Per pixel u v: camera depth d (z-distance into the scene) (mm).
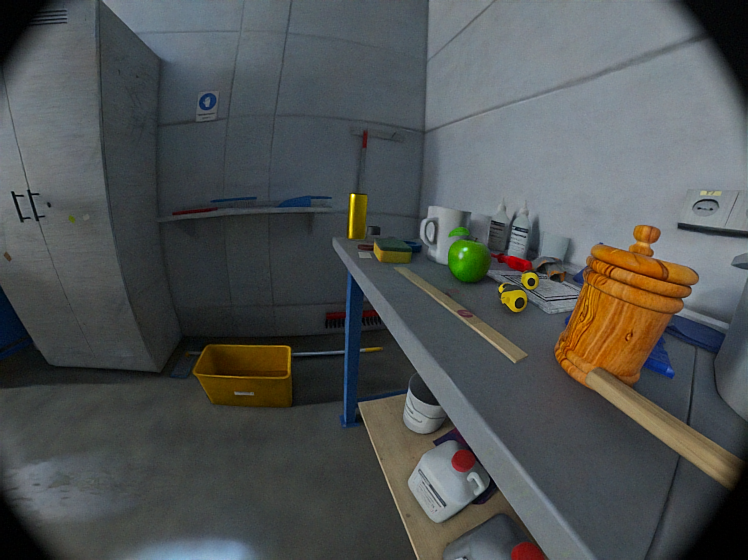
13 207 421
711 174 181
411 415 731
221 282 1328
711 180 183
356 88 1120
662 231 277
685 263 239
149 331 933
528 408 119
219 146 1032
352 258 466
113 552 249
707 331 176
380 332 1762
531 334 215
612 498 52
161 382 908
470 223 704
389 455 643
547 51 429
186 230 1030
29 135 372
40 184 448
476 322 235
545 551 52
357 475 686
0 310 542
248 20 752
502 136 742
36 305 573
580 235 500
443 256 464
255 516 466
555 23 369
